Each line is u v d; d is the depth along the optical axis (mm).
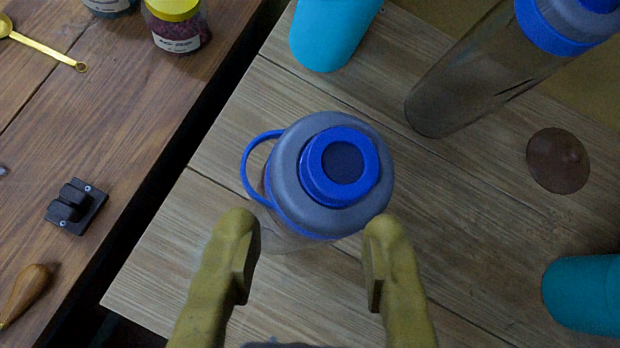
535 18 292
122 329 1156
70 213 418
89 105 484
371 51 509
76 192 423
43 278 418
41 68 484
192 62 518
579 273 432
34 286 412
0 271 432
